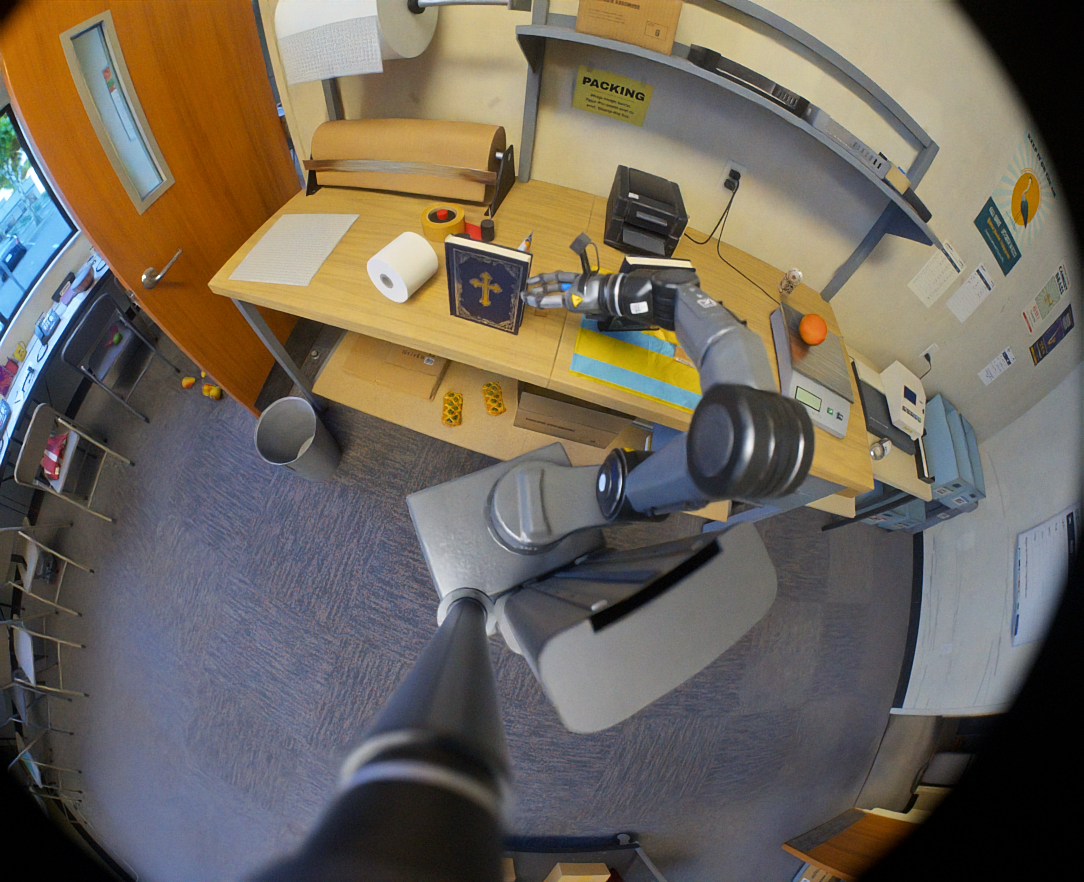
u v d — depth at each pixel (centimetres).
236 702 85.9
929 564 85.5
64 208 91.6
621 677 16.3
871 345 88.9
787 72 40.0
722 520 117.0
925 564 89.6
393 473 144.9
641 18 36.1
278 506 134.1
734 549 20.1
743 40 39.7
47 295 99.4
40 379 81.6
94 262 119.1
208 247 88.5
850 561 115.9
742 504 128.5
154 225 63.2
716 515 118.1
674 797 67.1
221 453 143.7
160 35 29.0
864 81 24.7
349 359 142.4
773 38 34.3
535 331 69.8
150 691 74.0
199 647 95.6
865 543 119.5
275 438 128.7
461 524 52.0
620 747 86.8
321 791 69.3
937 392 75.7
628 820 63.4
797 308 80.6
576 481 48.0
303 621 111.1
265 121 89.8
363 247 82.1
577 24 41.9
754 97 38.4
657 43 39.6
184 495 130.9
